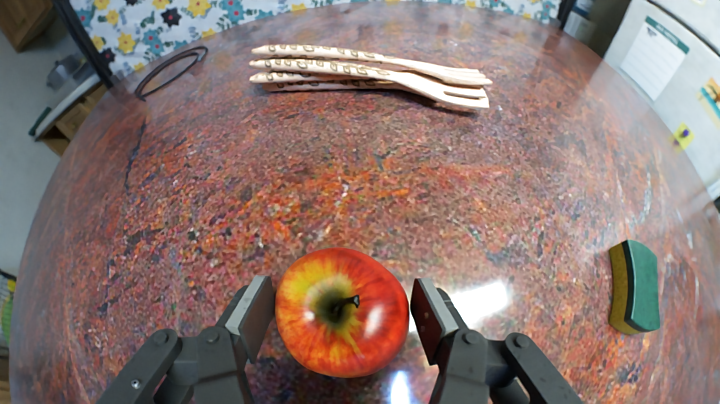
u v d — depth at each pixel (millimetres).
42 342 99
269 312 97
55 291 142
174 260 166
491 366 55
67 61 556
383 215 178
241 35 449
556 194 176
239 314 73
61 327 119
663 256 116
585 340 107
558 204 170
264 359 128
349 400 113
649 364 67
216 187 203
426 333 82
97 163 259
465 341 61
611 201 165
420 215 176
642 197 161
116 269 162
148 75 420
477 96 221
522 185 183
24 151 446
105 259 168
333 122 236
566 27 809
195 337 62
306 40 372
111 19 322
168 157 235
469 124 226
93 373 102
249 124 247
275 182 200
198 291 153
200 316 143
